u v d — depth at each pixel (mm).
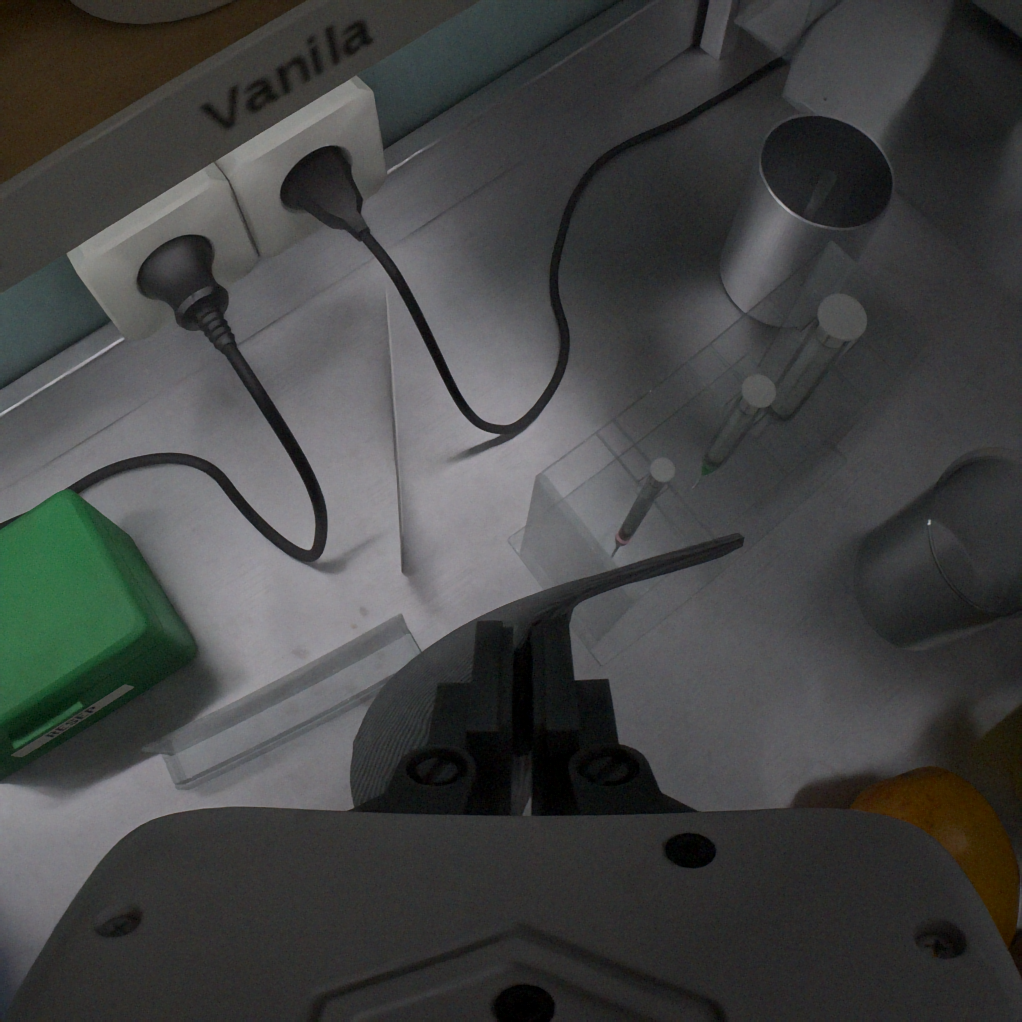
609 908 71
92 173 207
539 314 494
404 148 496
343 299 535
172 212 391
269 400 376
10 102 226
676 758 352
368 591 439
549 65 500
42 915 385
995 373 391
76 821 409
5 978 370
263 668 431
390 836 89
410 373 498
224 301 402
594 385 463
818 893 65
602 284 493
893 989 51
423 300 520
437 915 75
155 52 221
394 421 435
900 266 440
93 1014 68
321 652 428
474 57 486
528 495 442
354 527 459
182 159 219
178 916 81
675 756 352
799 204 456
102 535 412
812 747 333
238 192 404
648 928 67
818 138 411
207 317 393
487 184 551
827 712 339
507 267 516
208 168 399
